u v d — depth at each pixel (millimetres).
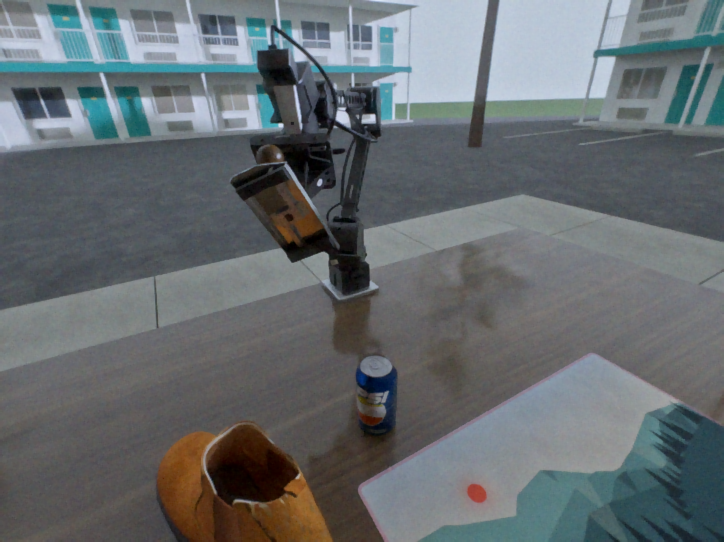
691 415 551
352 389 625
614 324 774
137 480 485
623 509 431
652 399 582
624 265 1030
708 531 407
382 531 417
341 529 423
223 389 634
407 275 1014
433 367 669
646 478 464
